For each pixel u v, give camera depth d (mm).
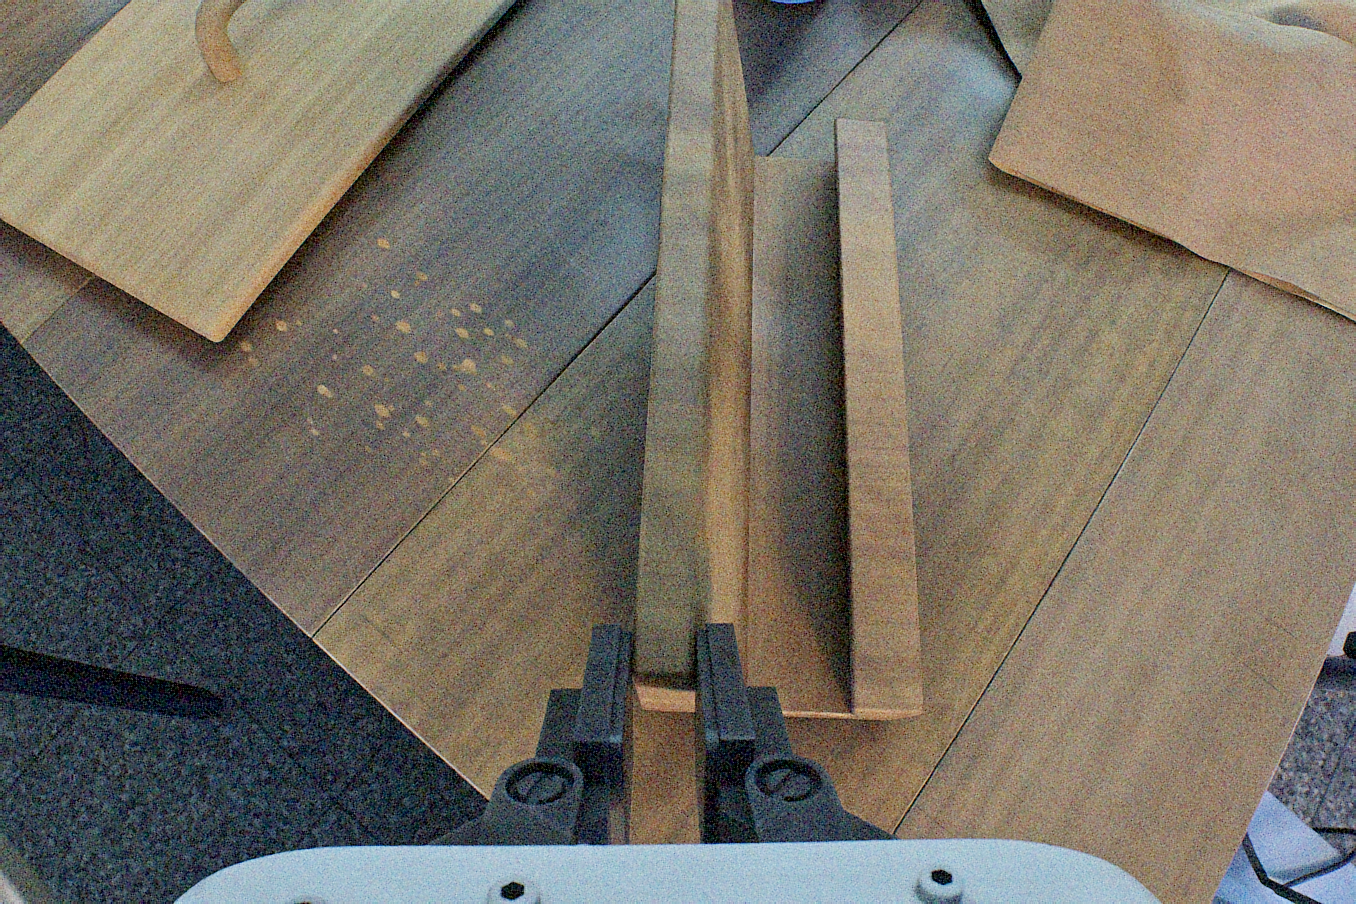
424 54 310
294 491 259
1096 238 305
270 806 1110
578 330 283
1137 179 302
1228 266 304
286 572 249
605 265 293
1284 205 311
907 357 284
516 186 304
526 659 243
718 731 120
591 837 111
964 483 267
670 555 153
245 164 289
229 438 265
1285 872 554
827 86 328
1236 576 259
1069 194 305
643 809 229
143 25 315
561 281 290
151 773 1116
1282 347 291
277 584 248
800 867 75
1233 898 539
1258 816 568
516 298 287
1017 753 237
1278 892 524
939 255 300
